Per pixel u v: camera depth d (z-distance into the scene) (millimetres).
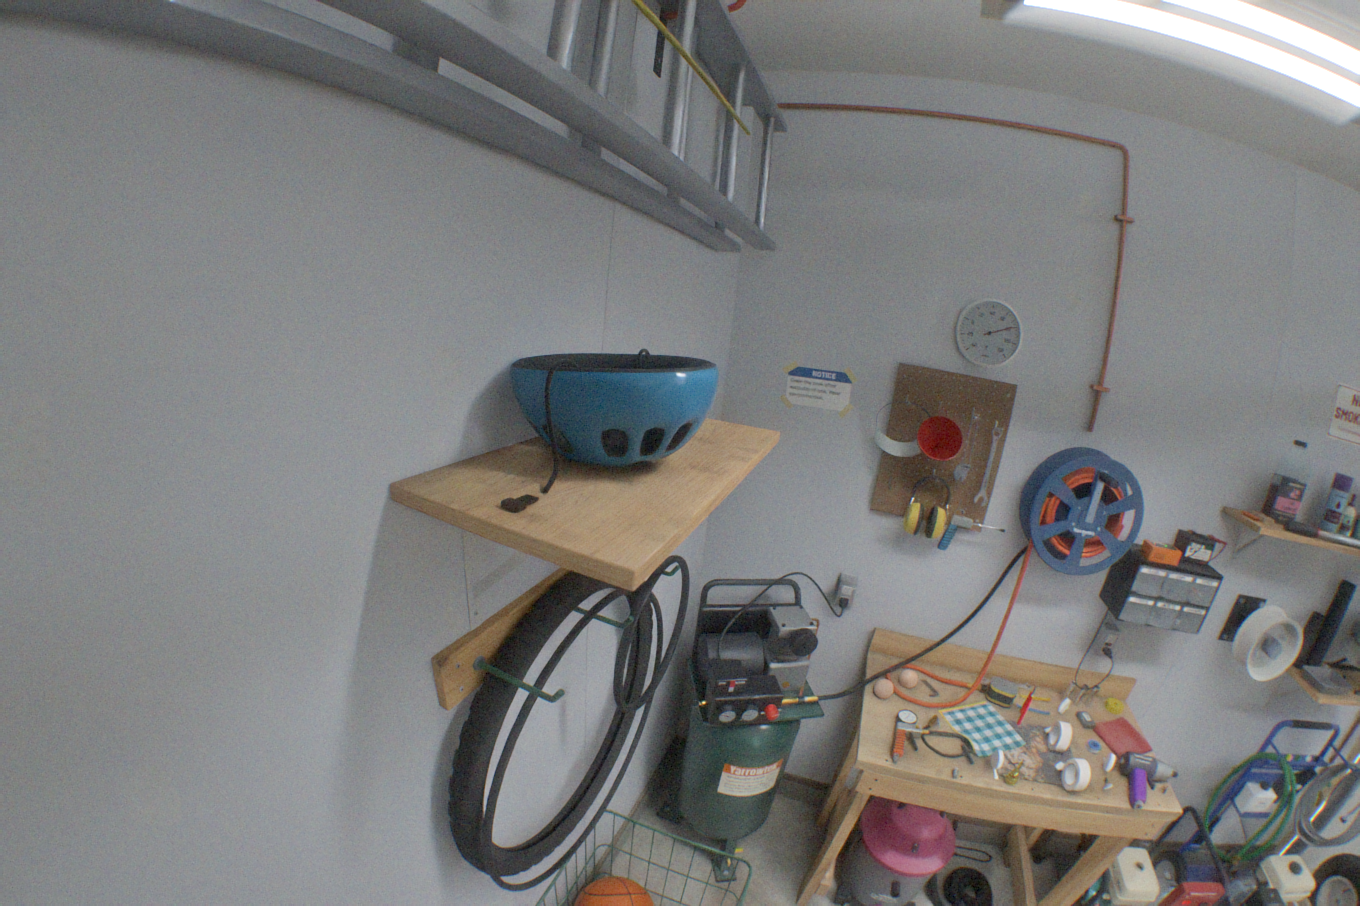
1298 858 635
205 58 209
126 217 202
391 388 463
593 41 607
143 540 251
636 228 860
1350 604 775
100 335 205
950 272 1251
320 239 351
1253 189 784
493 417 622
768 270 1463
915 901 1301
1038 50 834
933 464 1361
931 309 1296
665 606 1465
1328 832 732
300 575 390
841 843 1202
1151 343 1041
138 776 228
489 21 300
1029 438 1250
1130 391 1095
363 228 388
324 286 367
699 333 1280
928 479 1322
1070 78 892
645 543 420
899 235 1287
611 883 1092
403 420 486
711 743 1349
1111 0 328
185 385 271
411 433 499
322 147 325
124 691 229
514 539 417
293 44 229
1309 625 831
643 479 579
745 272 1492
